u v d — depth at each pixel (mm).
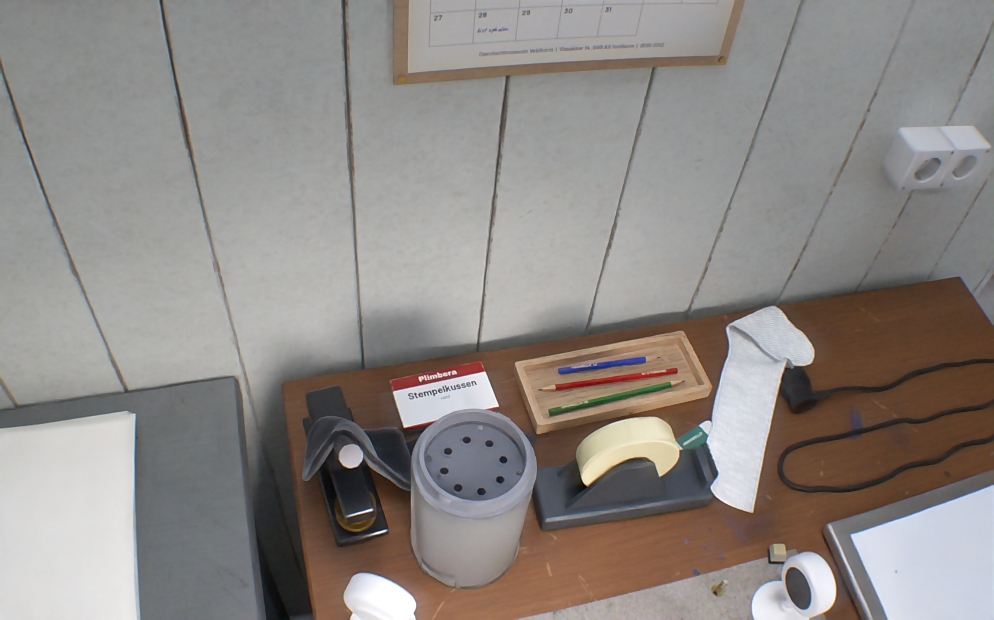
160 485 850
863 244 1064
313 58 660
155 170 704
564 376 977
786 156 891
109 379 907
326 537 831
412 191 804
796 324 1063
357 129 729
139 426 894
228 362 936
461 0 647
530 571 824
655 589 818
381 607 688
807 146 886
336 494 812
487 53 694
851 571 818
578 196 865
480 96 734
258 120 694
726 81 785
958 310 1106
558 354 978
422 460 701
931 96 865
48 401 909
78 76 609
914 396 1000
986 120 920
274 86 671
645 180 870
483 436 743
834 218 1002
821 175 931
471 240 878
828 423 965
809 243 1031
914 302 1108
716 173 887
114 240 753
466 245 883
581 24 692
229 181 737
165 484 852
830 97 833
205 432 897
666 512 877
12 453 836
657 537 857
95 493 818
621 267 976
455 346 1018
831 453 937
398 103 718
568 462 909
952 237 1112
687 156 856
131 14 582
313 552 819
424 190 807
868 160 929
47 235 724
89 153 670
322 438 827
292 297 879
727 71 775
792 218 981
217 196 747
